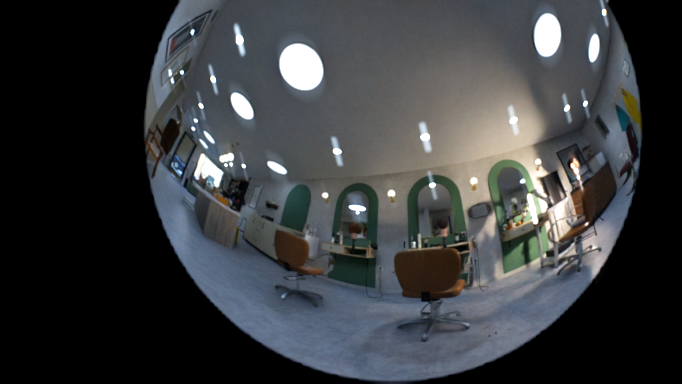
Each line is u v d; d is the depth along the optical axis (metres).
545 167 2.011
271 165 3.099
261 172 3.644
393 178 2.980
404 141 2.330
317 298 0.881
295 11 0.974
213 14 0.463
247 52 1.156
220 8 0.508
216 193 1.391
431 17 1.102
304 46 1.232
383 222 2.416
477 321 0.368
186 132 2.143
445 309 0.765
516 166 2.299
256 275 0.726
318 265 1.964
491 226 1.828
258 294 0.379
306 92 1.679
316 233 2.466
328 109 1.883
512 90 1.583
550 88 1.446
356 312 0.753
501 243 1.556
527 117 1.901
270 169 3.369
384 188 2.879
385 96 1.749
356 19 1.122
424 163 2.793
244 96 1.599
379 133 2.205
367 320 0.613
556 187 1.595
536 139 2.319
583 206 0.433
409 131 2.170
